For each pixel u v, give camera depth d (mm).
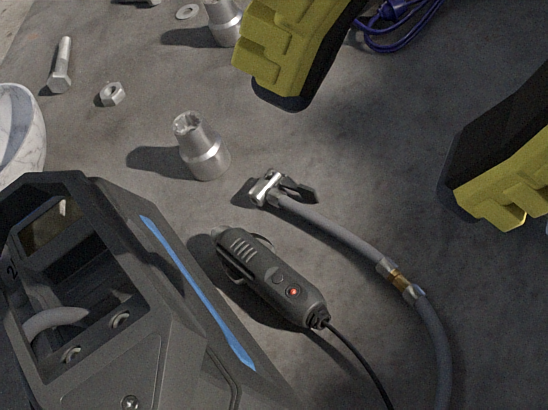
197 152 437
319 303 354
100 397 206
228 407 237
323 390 345
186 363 214
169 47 564
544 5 464
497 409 309
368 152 430
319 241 402
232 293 399
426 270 368
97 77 572
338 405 338
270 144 460
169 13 597
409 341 347
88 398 206
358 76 474
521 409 304
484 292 349
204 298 299
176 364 211
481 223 375
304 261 397
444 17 486
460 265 363
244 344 290
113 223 248
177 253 330
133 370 208
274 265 371
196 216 442
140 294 234
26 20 688
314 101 472
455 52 461
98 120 535
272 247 389
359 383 342
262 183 422
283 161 447
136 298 233
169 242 336
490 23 468
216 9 509
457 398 320
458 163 145
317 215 399
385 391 329
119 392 205
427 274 367
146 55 568
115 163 497
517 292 343
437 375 331
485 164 134
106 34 611
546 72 122
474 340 335
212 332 267
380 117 445
